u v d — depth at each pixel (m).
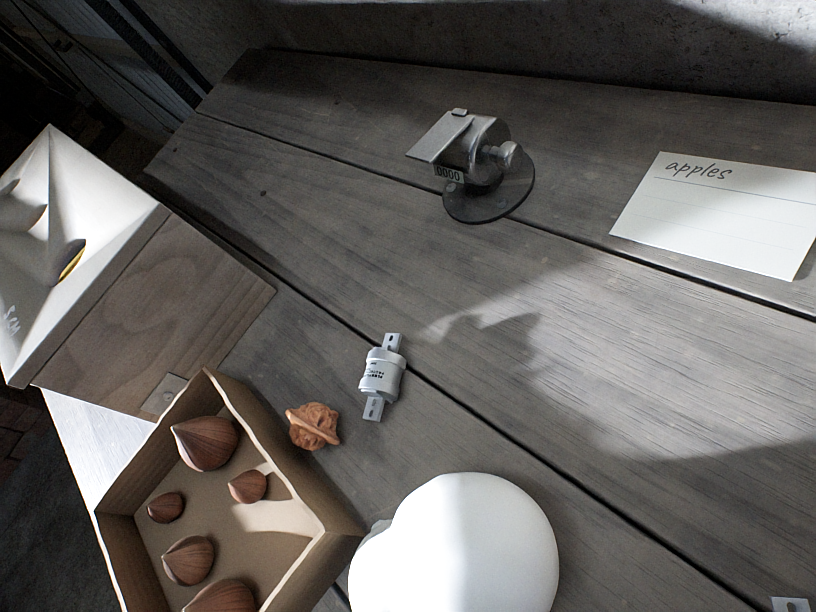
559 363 0.297
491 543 0.201
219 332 0.431
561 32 0.387
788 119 0.300
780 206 0.277
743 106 0.318
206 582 0.339
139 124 3.093
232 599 0.295
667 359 0.269
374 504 0.312
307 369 0.393
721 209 0.292
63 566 1.628
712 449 0.240
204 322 0.416
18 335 0.358
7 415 1.928
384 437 0.331
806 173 0.278
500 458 0.288
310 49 0.678
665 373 0.266
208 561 0.335
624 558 0.237
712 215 0.293
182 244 0.374
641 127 0.348
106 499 0.379
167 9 0.897
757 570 0.212
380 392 0.323
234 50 0.860
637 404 0.266
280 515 0.336
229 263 0.409
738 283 0.270
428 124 0.465
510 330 0.323
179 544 0.330
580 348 0.295
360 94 0.548
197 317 0.410
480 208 0.377
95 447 0.477
